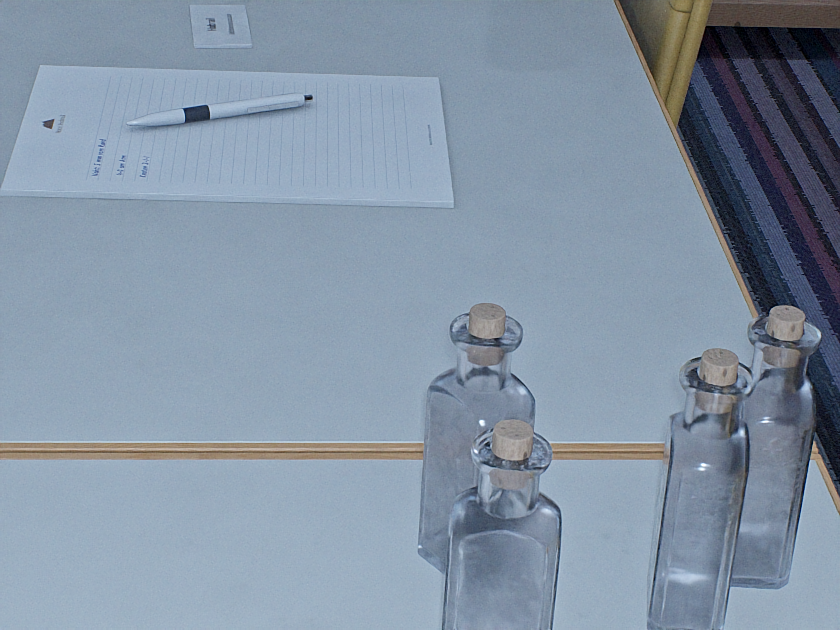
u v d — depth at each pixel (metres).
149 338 1.170
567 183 1.379
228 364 1.149
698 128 3.300
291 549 0.999
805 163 3.202
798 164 3.197
